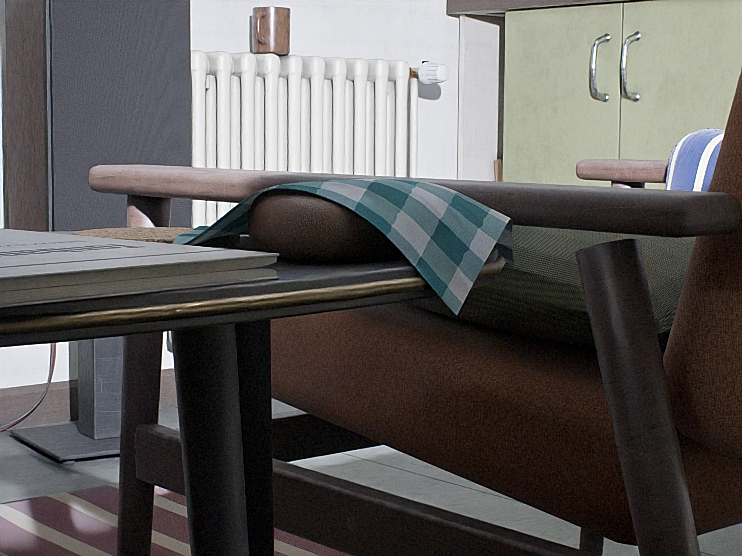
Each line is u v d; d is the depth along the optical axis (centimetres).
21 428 284.5
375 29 337.0
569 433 99.7
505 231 88.0
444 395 109.0
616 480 96.9
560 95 325.5
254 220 75.8
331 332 119.4
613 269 88.2
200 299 64.7
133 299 62.3
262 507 96.9
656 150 306.0
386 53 339.7
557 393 101.3
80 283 60.2
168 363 307.7
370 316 117.7
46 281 59.0
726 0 290.5
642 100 308.0
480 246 81.1
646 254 103.6
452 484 242.9
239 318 66.4
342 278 71.2
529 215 90.9
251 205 76.8
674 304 98.4
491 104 358.1
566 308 101.1
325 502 111.5
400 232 76.5
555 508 101.8
